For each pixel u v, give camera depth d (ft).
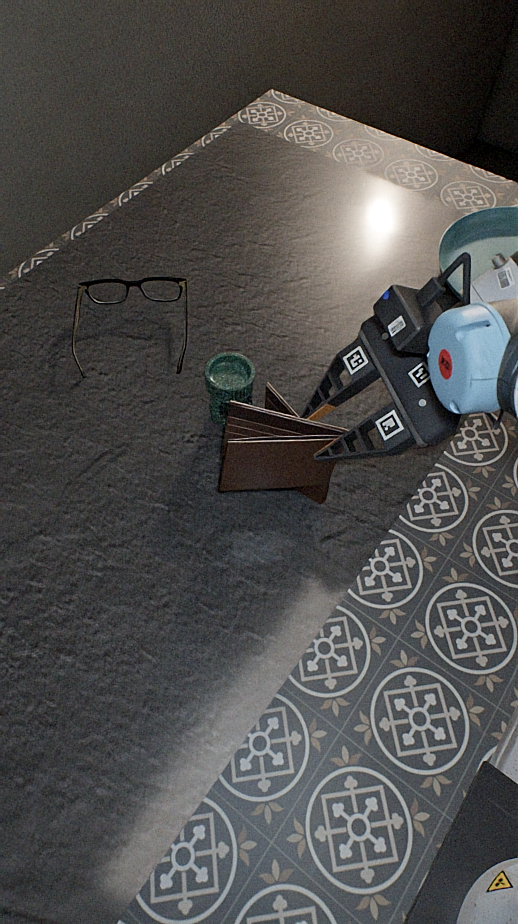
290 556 1.909
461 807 1.410
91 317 2.493
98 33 2.743
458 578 1.867
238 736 1.627
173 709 1.665
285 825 1.516
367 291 2.564
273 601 1.830
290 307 2.516
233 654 1.745
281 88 4.094
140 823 1.519
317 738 1.624
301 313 2.496
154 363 2.353
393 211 2.861
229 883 1.452
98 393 2.274
